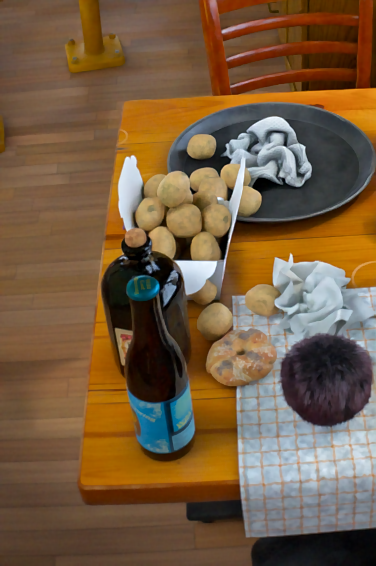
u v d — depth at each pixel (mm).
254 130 1526
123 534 1749
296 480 995
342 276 1259
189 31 3683
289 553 1210
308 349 1039
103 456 1022
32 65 3464
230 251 1337
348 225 1386
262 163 1479
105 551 1712
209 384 1119
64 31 3716
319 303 1187
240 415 1072
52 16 3848
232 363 1112
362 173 1487
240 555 1711
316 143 1568
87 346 2204
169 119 1651
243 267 1307
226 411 1082
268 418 1068
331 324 1165
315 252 1333
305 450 1026
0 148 2925
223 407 1088
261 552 1220
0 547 1706
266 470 1001
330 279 1192
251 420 1065
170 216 1189
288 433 1048
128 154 1556
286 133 1523
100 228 2601
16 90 3299
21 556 1691
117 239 1362
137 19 3793
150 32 3683
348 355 1027
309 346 1039
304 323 1195
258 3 2065
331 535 1239
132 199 1207
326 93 1724
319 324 1167
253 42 3588
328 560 1198
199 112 1670
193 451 1031
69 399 2057
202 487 994
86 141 2993
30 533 1740
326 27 2574
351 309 1223
